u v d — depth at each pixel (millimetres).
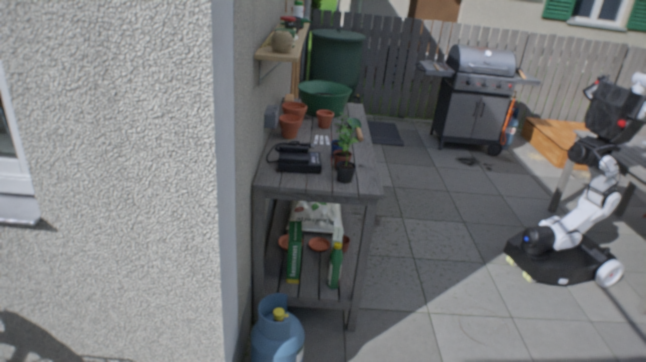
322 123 2408
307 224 2586
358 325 2248
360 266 1997
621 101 2197
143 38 956
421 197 3581
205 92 1016
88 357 1475
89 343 1440
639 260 3010
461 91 4253
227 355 1525
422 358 2087
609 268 2603
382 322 2282
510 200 3676
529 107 5268
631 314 2486
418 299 2466
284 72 3059
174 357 1467
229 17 1117
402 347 2139
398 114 5325
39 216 1185
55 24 939
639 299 2617
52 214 1185
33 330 1414
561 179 3421
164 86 1009
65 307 1359
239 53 1302
